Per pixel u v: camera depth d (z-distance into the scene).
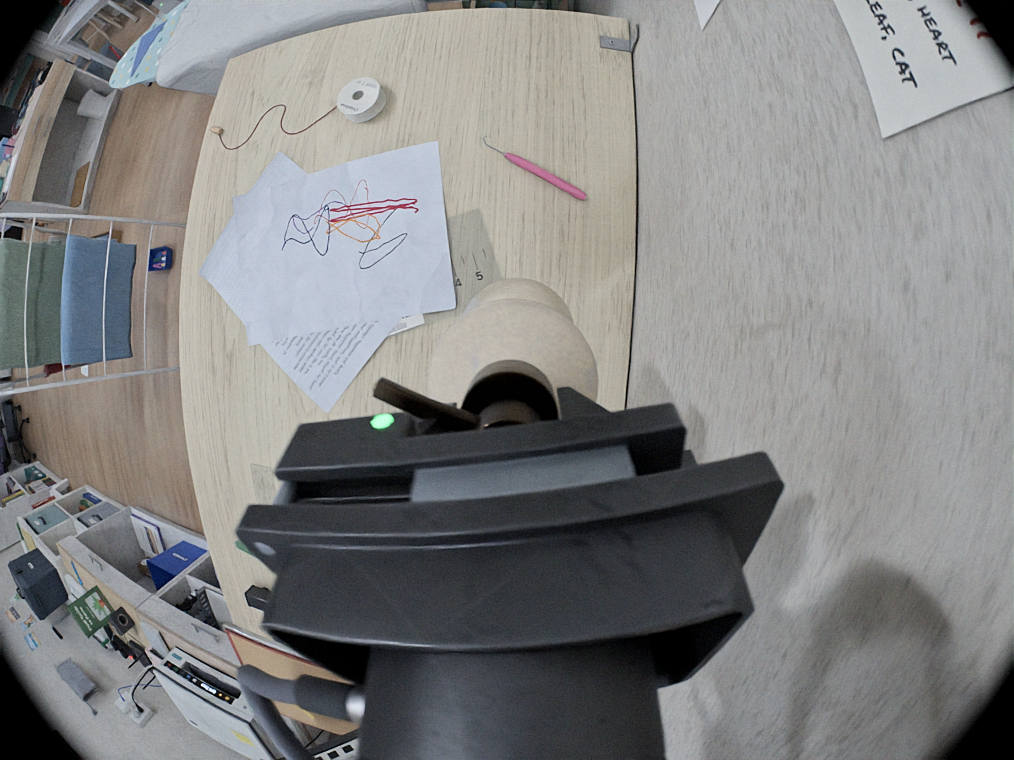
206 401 0.483
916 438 0.078
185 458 1.474
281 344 0.463
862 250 0.106
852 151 0.100
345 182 0.439
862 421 0.107
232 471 0.495
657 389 0.360
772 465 0.058
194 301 0.465
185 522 1.526
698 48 0.222
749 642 0.146
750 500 0.057
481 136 0.429
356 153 0.435
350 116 0.427
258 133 0.432
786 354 0.163
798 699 0.093
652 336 0.384
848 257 0.115
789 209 0.154
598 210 0.436
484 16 0.403
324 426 0.088
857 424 0.109
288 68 0.417
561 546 0.058
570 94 0.418
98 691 0.530
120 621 0.760
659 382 0.356
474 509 0.063
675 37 0.261
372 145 0.433
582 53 0.408
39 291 0.627
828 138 0.113
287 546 0.065
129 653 0.826
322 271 0.451
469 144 0.431
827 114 0.109
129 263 1.044
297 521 0.064
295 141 0.433
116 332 1.020
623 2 0.415
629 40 0.399
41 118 0.610
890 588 0.072
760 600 0.150
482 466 0.074
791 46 0.116
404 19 0.405
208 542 0.517
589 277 0.447
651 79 0.349
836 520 0.112
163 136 1.276
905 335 0.086
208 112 1.262
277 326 0.460
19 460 1.670
